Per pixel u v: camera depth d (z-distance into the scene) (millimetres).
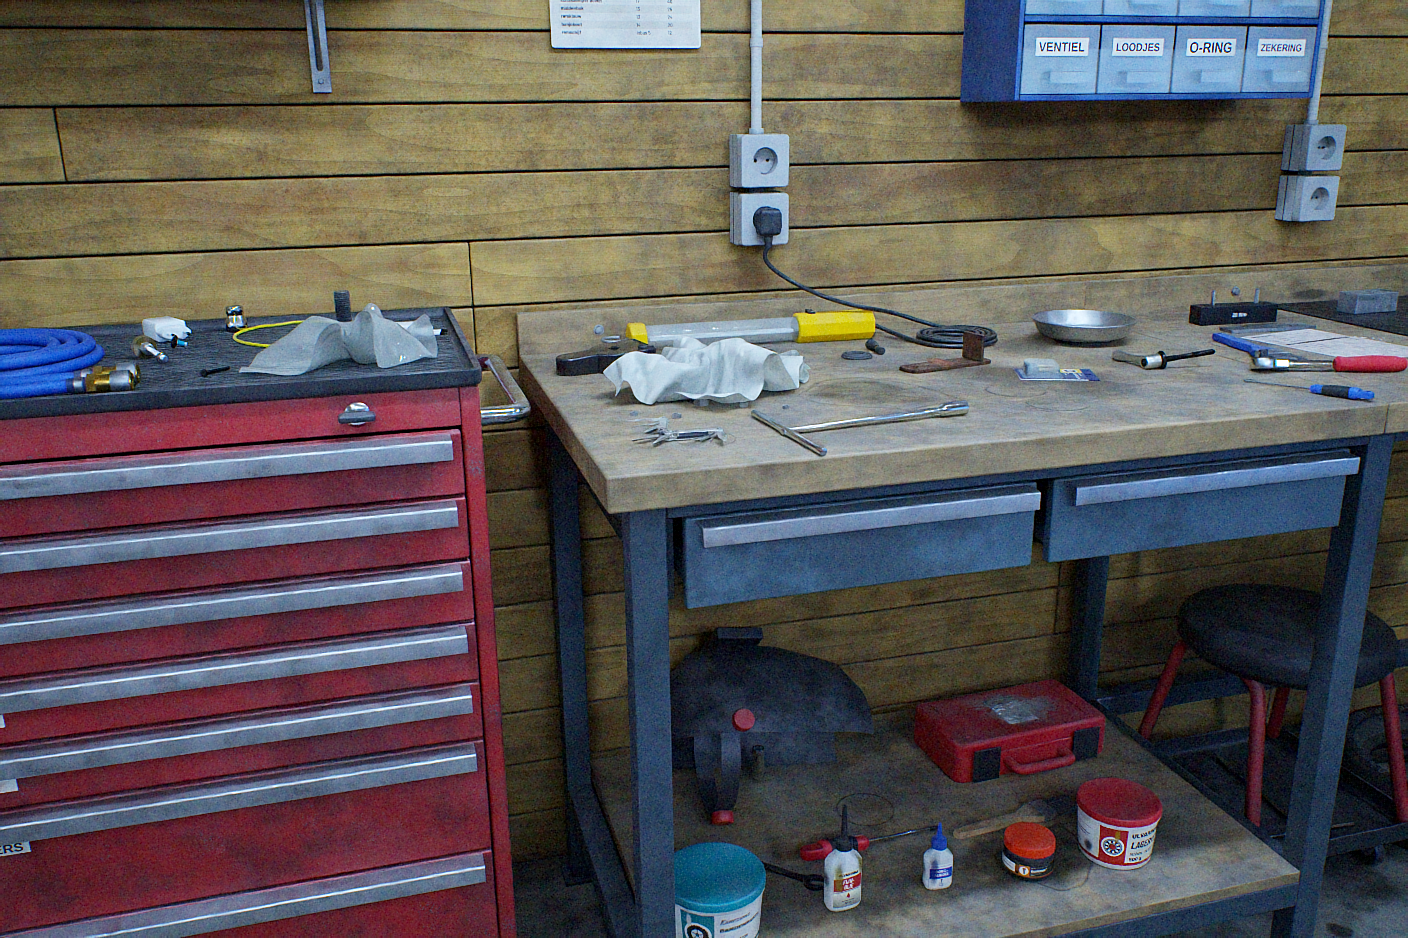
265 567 1262
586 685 1872
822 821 1779
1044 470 1346
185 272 1608
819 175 1823
